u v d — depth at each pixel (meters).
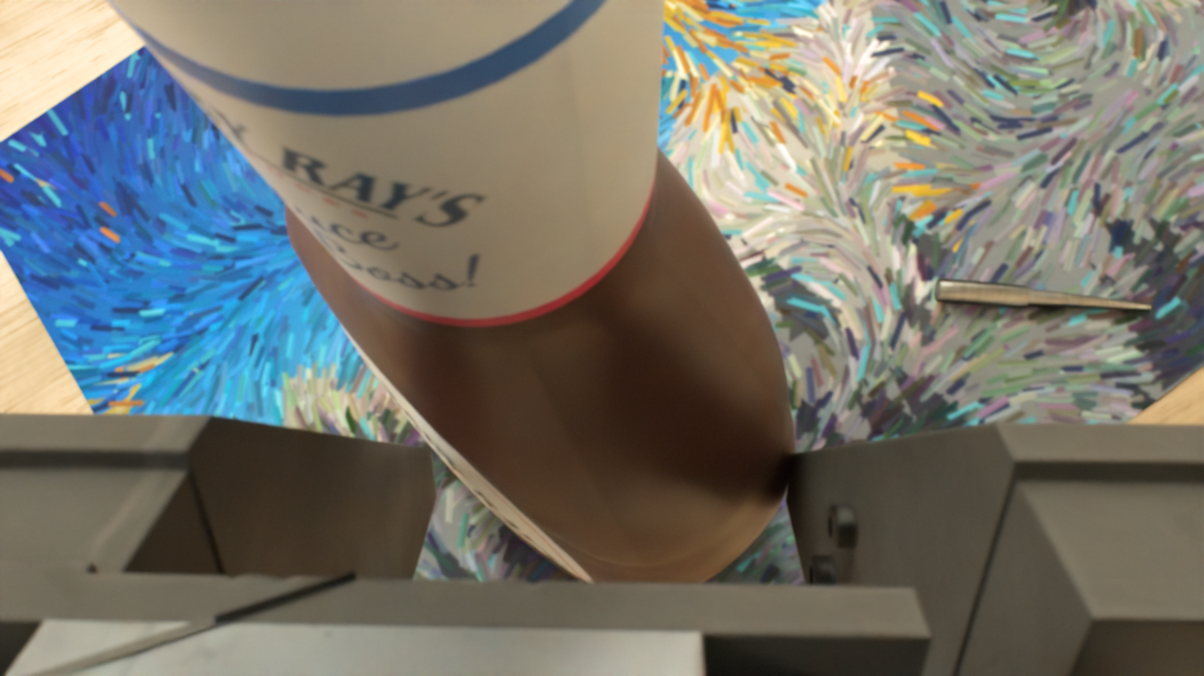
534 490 0.128
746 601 0.056
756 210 0.290
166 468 0.073
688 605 0.056
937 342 0.276
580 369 0.116
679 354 0.123
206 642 0.054
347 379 0.290
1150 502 0.068
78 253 0.307
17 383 0.300
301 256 0.140
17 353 0.302
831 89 0.296
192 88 0.061
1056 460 0.070
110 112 0.317
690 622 0.054
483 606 0.056
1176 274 0.274
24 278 0.307
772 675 0.055
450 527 0.277
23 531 0.067
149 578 0.058
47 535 0.067
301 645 0.053
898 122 0.292
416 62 0.052
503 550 0.274
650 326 0.119
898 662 0.054
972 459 0.078
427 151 0.062
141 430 0.075
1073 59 0.291
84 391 0.296
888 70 0.296
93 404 0.295
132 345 0.298
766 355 0.136
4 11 0.330
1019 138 0.287
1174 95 0.286
